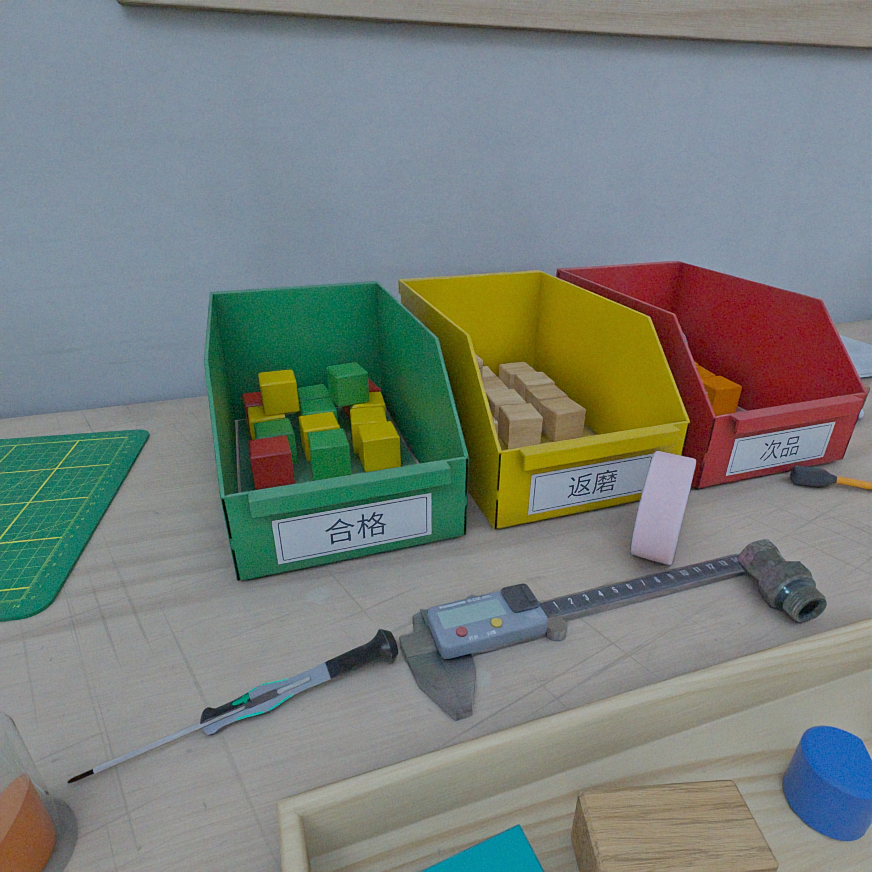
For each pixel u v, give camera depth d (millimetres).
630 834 199
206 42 507
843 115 742
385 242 630
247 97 534
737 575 364
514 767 234
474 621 312
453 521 386
